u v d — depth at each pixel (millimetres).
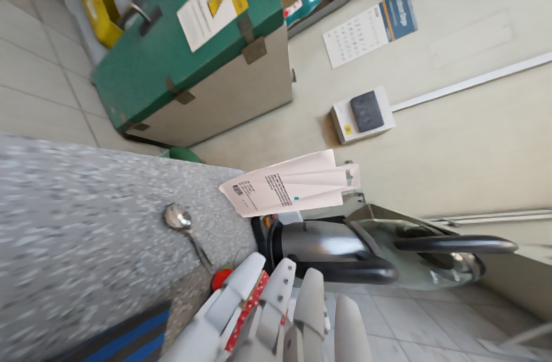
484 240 108
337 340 50
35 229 54
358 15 603
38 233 54
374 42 602
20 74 518
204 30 420
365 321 284
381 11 576
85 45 681
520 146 522
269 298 53
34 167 58
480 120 543
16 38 538
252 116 822
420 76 576
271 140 846
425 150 615
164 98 547
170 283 90
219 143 979
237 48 418
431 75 565
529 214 516
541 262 206
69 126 591
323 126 735
